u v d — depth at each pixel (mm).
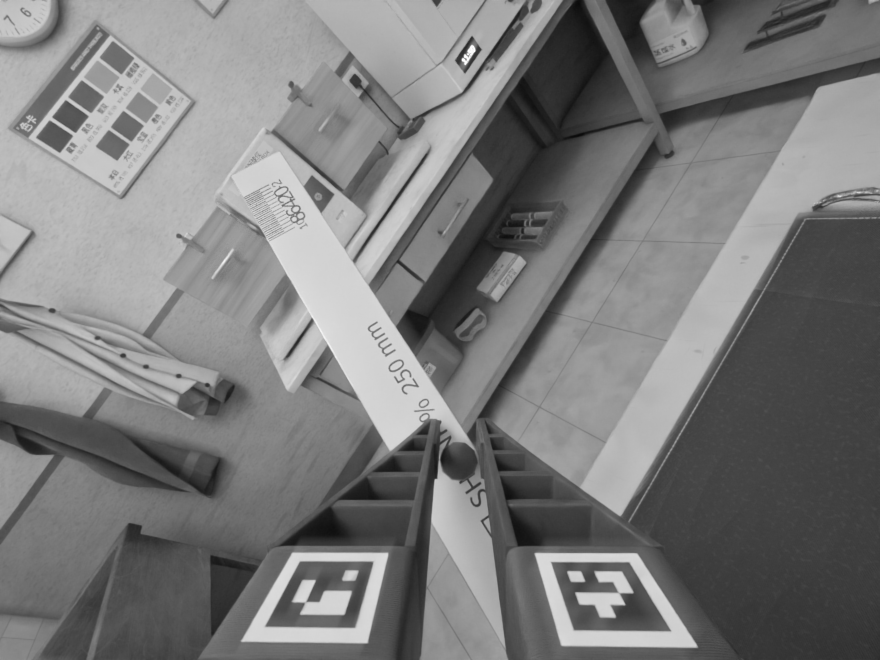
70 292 1387
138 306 1492
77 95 1276
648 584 63
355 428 2066
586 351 1528
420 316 1642
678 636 54
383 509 90
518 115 2095
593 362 1481
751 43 1466
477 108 1227
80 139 1303
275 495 1939
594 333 1545
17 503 1456
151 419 1602
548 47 2086
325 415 1967
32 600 1551
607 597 60
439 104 1514
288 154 1156
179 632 1173
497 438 135
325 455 2019
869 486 263
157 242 1474
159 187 1438
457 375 1678
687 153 1687
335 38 1598
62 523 1538
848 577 249
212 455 1750
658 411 383
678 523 325
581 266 1784
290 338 1245
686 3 1570
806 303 342
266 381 1788
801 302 345
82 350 1325
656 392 394
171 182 1452
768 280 373
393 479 105
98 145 1328
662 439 368
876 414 278
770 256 385
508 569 70
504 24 1391
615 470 383
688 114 1804
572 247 1585
